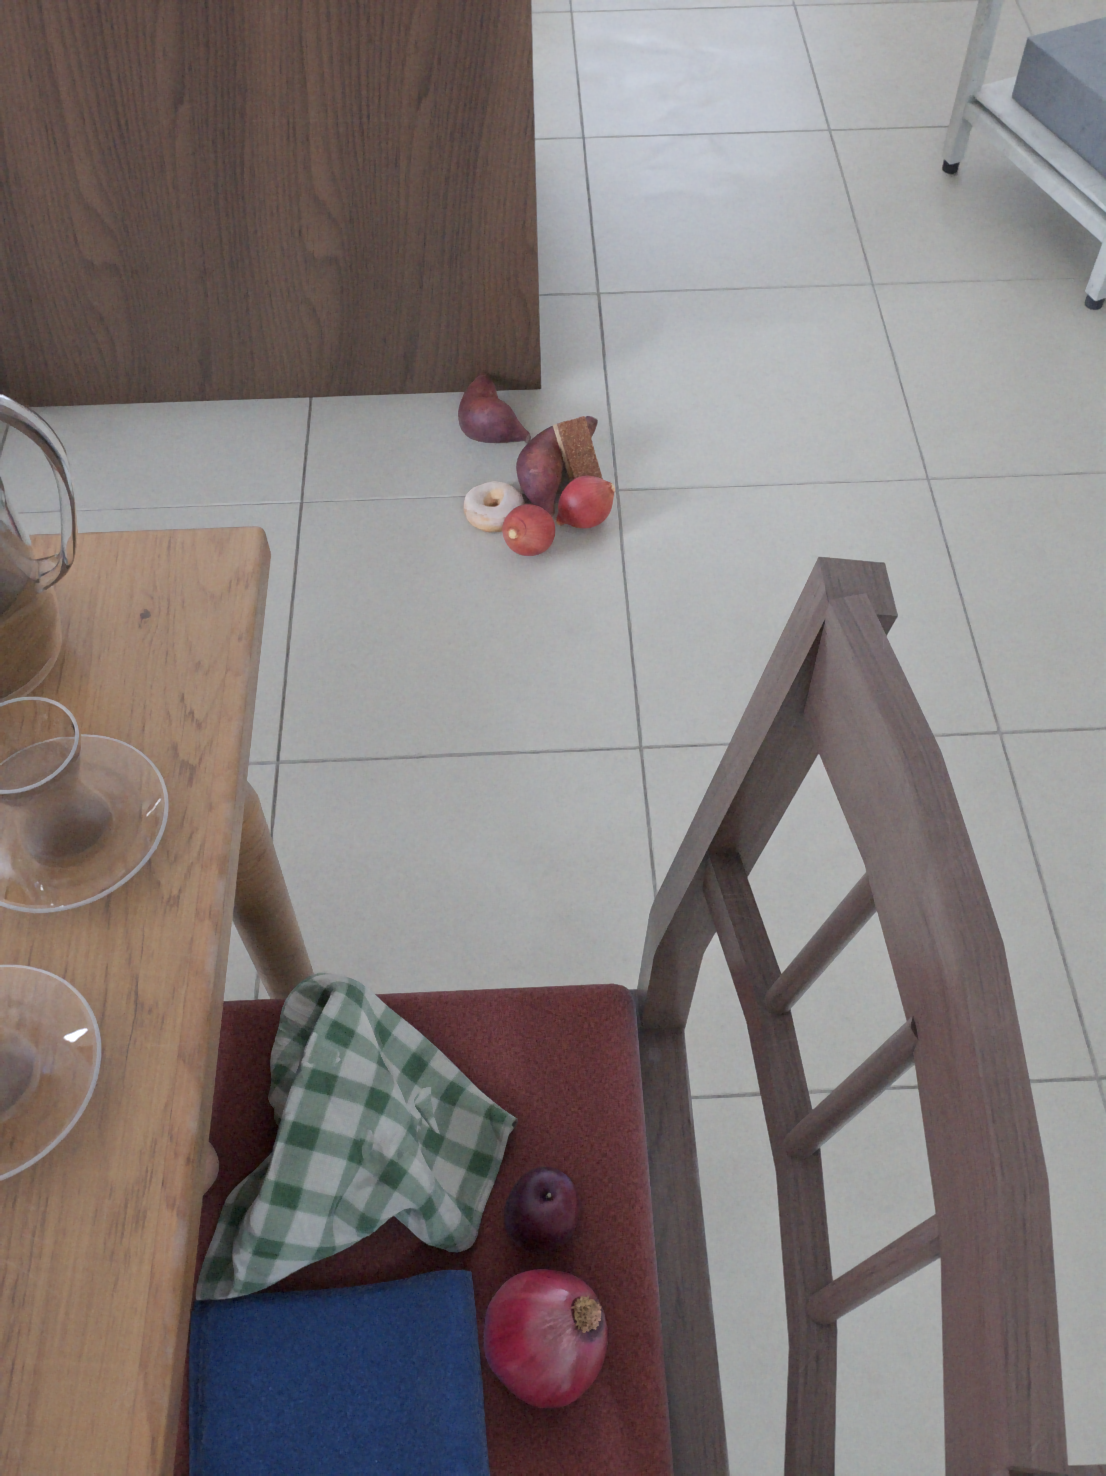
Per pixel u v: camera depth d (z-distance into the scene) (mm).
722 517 1919
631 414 2043
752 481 1960
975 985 518
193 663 814
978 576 1853
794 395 2066
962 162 2420
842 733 648
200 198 1788
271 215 1813
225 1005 999
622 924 1550
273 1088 899
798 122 2496
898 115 2508
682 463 1982
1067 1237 1348
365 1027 914
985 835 1616
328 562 1873
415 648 1784
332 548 1888
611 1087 960
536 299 1941
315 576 1858
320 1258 863
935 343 2134
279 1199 838
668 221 2322
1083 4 2738
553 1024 988
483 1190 917
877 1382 1273
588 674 1758
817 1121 677
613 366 2106
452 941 1538
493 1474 821
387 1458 821
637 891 1574
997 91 2278
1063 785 1656
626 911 1559
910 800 572
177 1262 616
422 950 1532
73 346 1970
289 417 2043
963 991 520
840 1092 653
